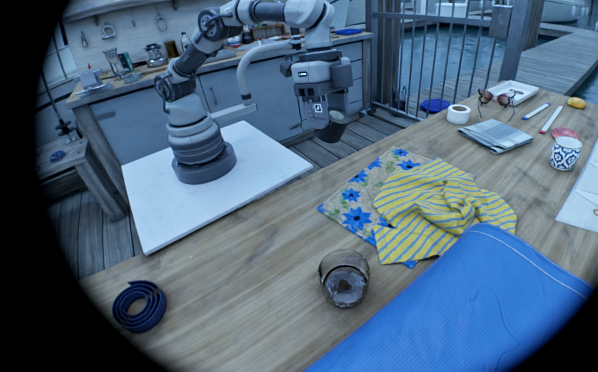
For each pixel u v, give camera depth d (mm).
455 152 805
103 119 1349
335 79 403
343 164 782
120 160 1487
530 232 521
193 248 537
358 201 638
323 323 398
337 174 741
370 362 272
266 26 2273
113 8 1492
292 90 2060
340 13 5699
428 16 1905
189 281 467
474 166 737
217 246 542
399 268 479
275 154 816
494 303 321
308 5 380
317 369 277
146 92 1447
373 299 430
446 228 533
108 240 1447
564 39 6628
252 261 508
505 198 617
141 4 1589
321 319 404
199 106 671
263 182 698
